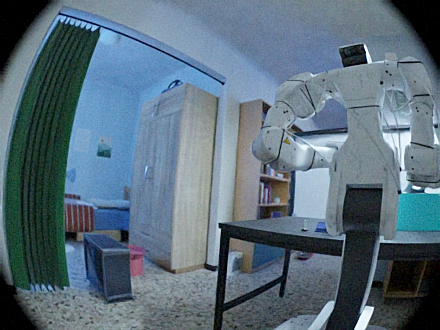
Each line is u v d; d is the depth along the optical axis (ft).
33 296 2.881
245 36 7.792
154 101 8.712
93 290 4.464
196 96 7.740
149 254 7.720
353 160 1.797
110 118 12.544
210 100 8.289
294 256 10.036
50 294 3.368
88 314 3.277
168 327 3.638
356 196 1.690
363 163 1.713
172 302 4.859
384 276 4.890
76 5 3.503
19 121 3.137
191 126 7.580
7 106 2.706
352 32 5.966
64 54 3.734
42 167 3.566
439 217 2.007
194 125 7.684
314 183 5.493
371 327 1.686
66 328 2.447
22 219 3.344
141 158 8.763
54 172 3.954
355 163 1.776
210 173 8.278
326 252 2.510
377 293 4.574
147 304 4.507
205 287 6.112
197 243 7.732
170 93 7.969
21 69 2.815
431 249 1.441
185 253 7.296
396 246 1.826
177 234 7.072
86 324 2.883
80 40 4.230
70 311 3.092
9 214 2.904
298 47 7.979
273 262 9.014
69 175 7.148
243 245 7.930
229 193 8.344
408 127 3.649
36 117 3.399
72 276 4.834
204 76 9.762
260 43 8.165
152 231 7.685
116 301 4.246
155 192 7.771
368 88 1.752
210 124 8.289
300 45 7.804
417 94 1.253
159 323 3.735
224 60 8.205
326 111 14.503
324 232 2.989
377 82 1.672
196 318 4.190
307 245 2.716
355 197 1.690
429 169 1.194
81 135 11.083
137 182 8.772
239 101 8.892
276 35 7.439
